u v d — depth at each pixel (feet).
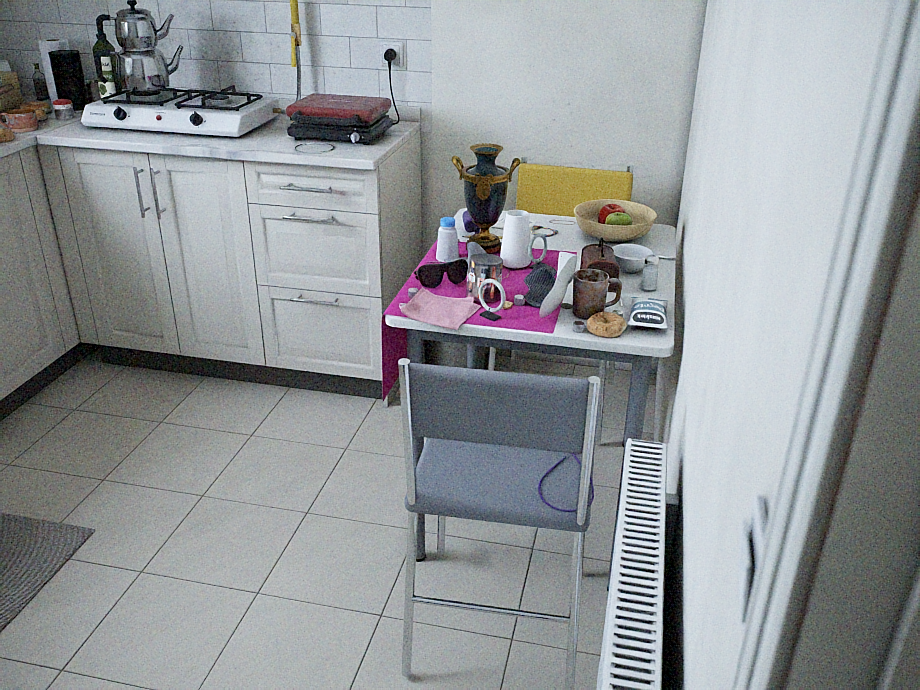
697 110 7.928
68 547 7.580
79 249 9.630
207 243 9.220
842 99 1.762
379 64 9.559
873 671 1.573
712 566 2.982
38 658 6.504
